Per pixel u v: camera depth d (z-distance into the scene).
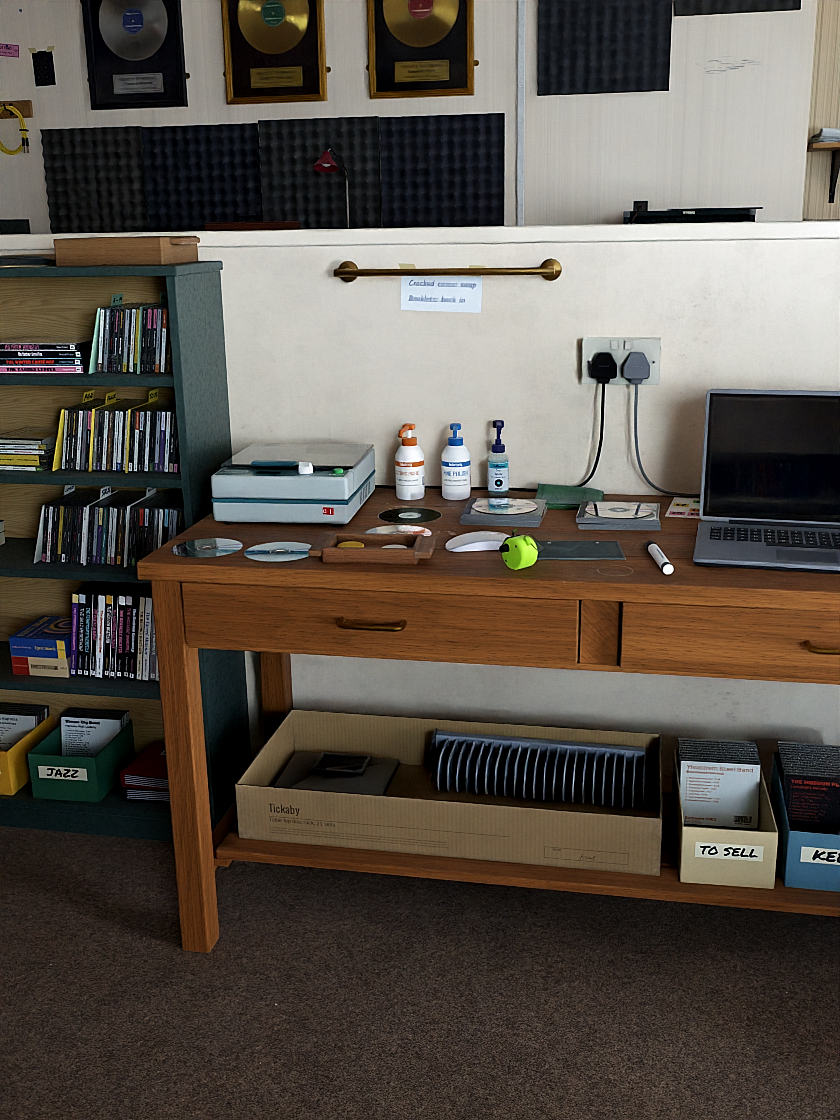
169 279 2.105
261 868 2.354
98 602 2.375
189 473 2.204
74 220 4.997
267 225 4.592
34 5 4.792
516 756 2.301
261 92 4.704
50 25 4.802
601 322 2.205
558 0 4.385
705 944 2.083
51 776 2.479
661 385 2.216
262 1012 1.925
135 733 2.658
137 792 2.481
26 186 5.015
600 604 1.767
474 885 2.280
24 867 2.374
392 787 2.294
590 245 2.170
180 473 2.266
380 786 2.239
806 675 1.716
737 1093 1.729
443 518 2.110
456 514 2.137
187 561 1.871
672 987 1.969
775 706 2.348
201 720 1.998
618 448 2.265
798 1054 1.807
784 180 4.417
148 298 2.362
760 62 4.321
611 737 2.285
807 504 1.955
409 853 2.063
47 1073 1.796
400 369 2.307
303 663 2.531
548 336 2.232
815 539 1.877
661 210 4.533
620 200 4.553
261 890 2.277
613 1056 1.810
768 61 4.315
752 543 1.865
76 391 2.451
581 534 1.989
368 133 4.650
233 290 2.329
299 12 4.586
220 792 2.434
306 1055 1.824
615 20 4.351
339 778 2.274
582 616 1.778
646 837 1.961
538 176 4.588
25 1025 1.905
